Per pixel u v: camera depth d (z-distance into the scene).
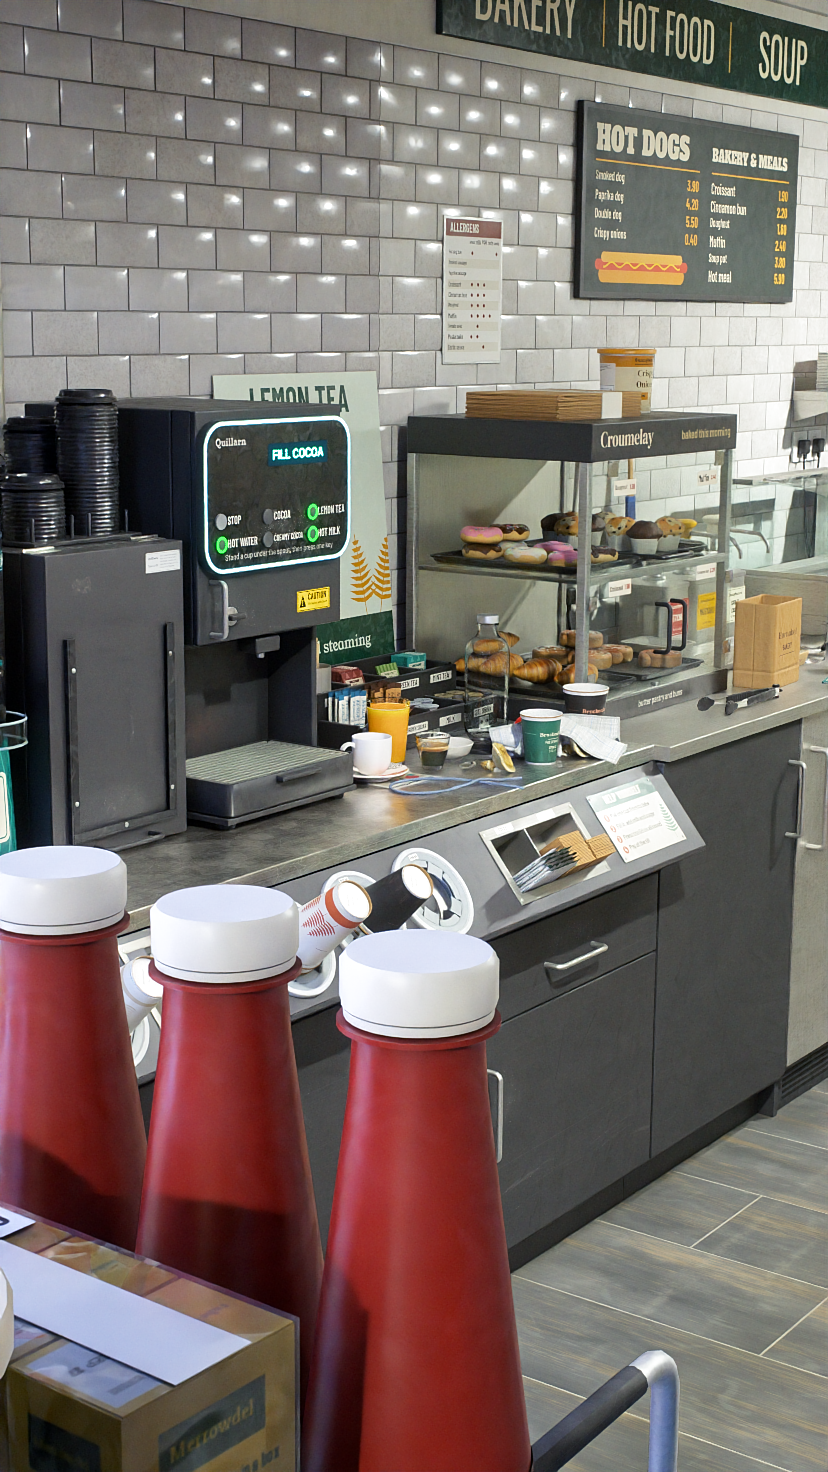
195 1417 0.448
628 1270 3.912
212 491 3.205
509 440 4.128
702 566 4.441
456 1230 0.505
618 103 4.861
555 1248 4.002
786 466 5.803
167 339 3.740
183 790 3.274
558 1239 4.026
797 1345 3.631
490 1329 0.513
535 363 4.714
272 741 3.628
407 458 4.282
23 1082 0.584
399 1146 0.502
